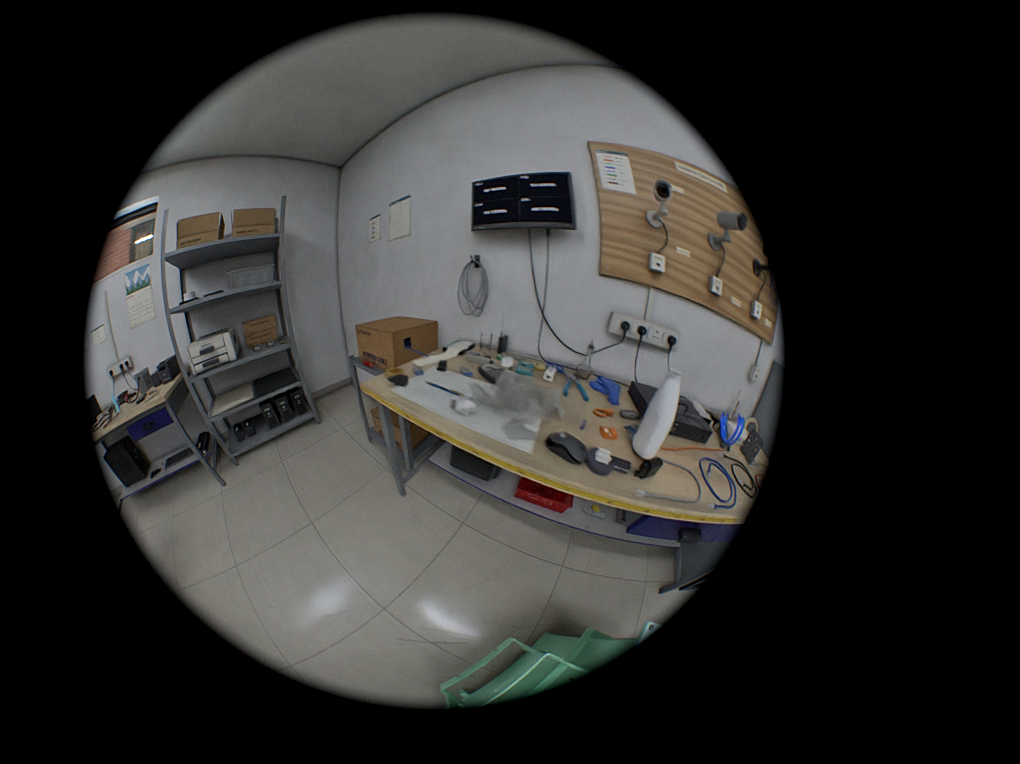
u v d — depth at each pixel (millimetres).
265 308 1171
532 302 719
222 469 703
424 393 529
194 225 316
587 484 218
